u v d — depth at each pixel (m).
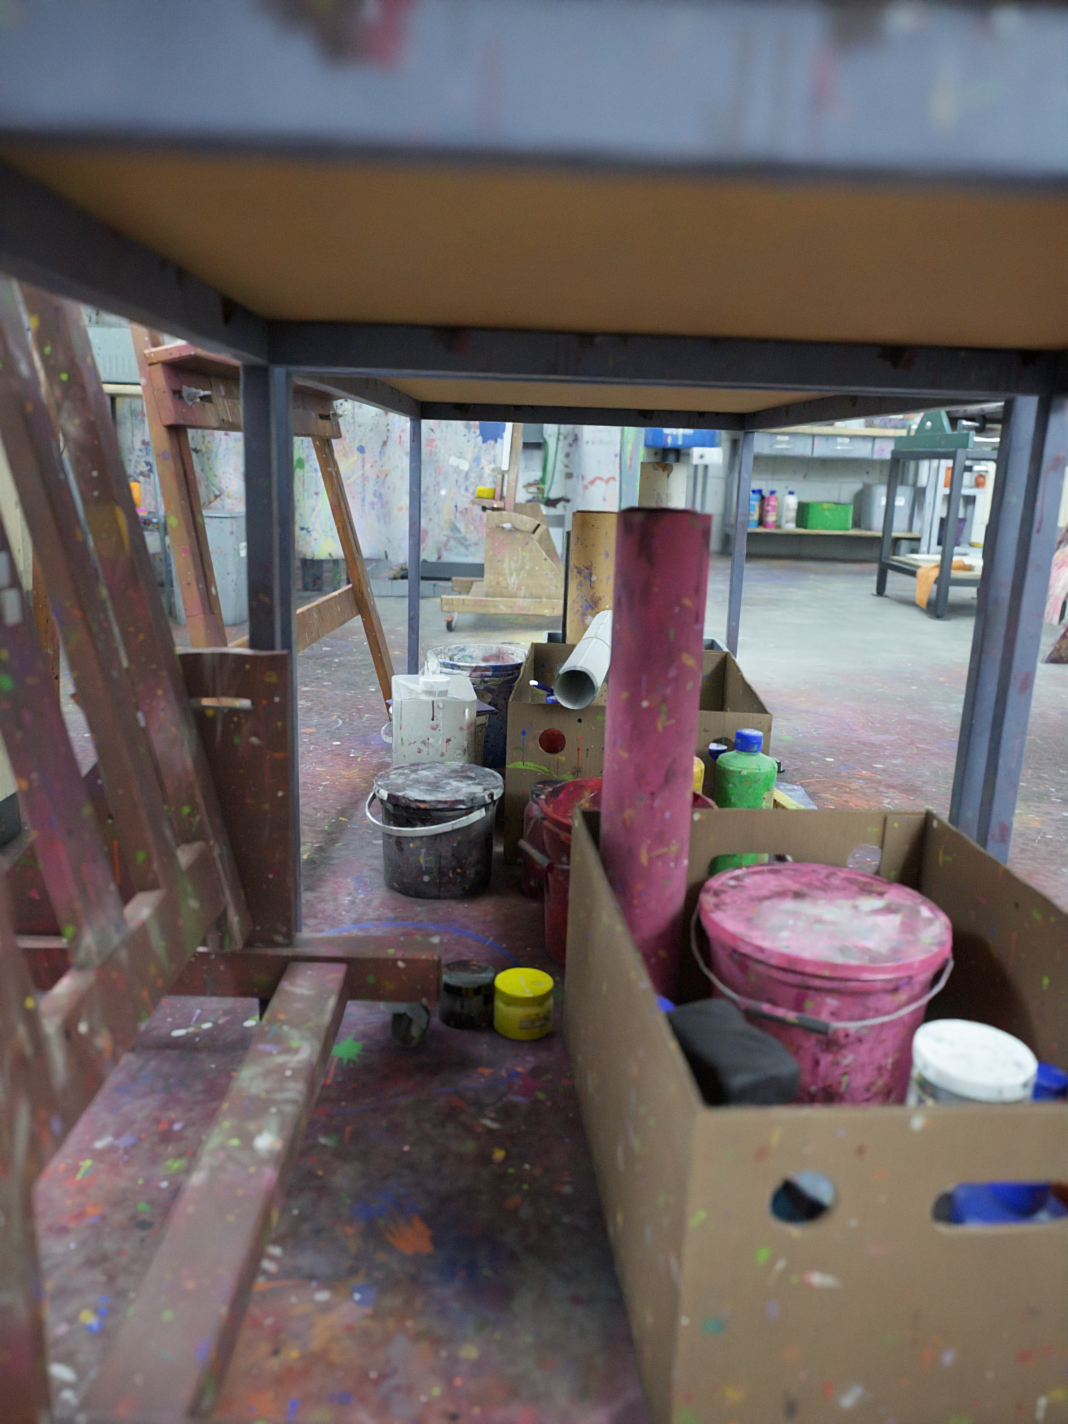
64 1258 0.796
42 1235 0.818
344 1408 0.680
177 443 1.281
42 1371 0.505
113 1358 0.579
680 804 0.989
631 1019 0.747
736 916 0.965
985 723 1.139
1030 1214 0.651
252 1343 0.727
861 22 0.255
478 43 0.253
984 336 0.901
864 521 6.908
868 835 1.109
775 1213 0.688
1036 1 0.256
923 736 2.451
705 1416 0.626
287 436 1.069
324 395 1.890
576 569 2.089
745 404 2.051
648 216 0.503
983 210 0.468
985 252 0.557
